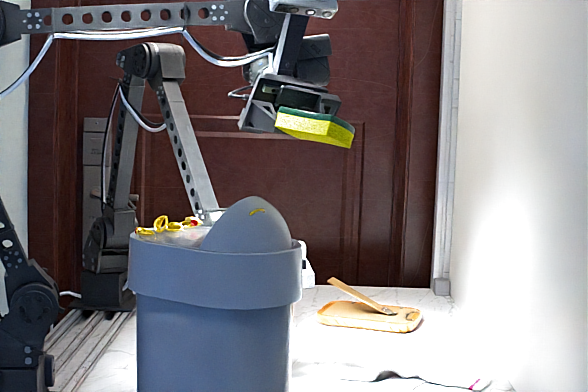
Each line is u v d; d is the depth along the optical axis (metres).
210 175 2.556
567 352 1.247
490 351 1.756
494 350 1.720
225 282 1.063
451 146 2.249
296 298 1.114
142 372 1.152
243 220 1.084
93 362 1.584
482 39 1.946
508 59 1.690
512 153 1.639
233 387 1.089
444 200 2.273
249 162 2.553
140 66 1.704
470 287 1.994
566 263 1.275
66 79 2.436
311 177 2.560
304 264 1.562
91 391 1.458
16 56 2.349
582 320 1.187
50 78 2.345
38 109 2.354
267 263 1.073
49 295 1.267
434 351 1.767
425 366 1.622
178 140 1.654
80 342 1.699
